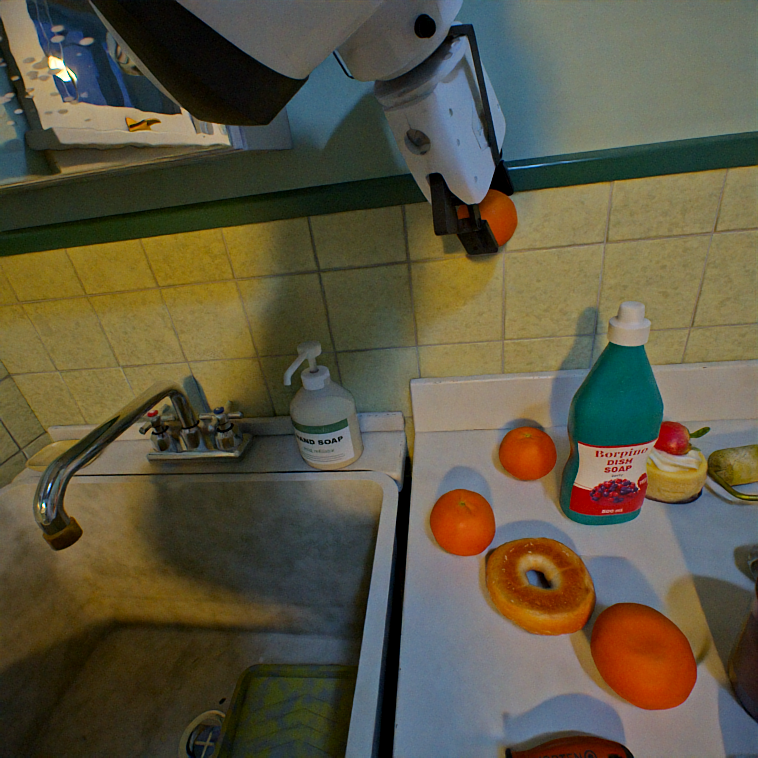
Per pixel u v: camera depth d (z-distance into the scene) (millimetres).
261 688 576
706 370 496
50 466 373
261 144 365
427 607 362
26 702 579
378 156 447
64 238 520
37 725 588
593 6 368
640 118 405
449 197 337
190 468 580
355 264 500
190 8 144
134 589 678
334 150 449
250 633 689
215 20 149
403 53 255
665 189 425
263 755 516
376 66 265
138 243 516
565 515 429
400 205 462
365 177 459
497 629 338
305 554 591
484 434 565
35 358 622
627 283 475
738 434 500
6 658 562
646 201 433
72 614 666
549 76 397
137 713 604
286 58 172
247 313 547
